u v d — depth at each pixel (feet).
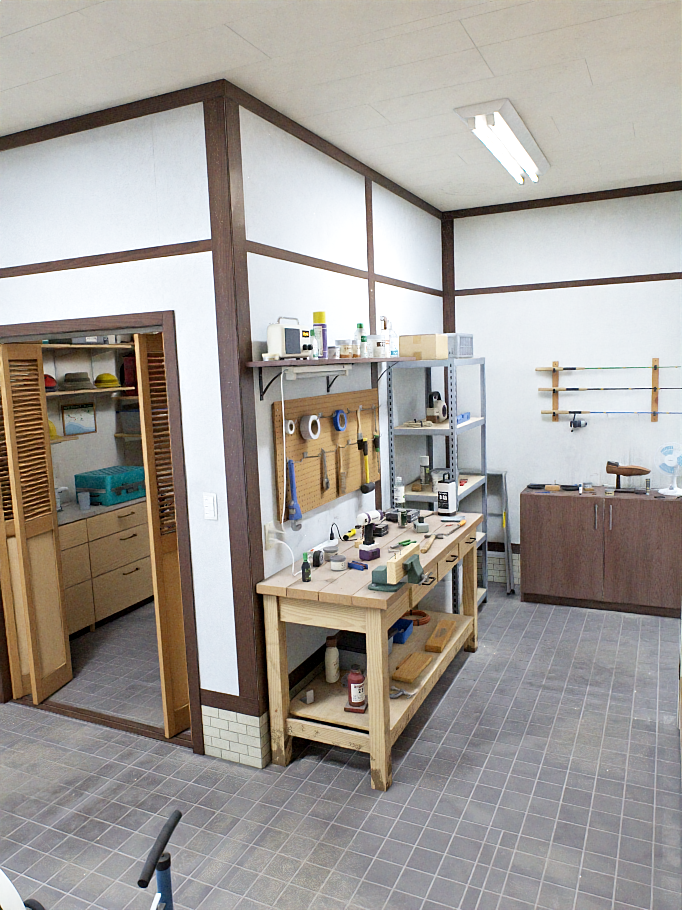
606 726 10.889
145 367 10.275
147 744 10.894
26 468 12.064
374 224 13.526
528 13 7.433
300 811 9.113
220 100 8.907
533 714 11.350
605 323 16.133
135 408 18.882
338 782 9.716
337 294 12.078
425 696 11.038
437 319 17.347
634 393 16.066
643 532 15.093
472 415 17.793
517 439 17.379
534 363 16.950
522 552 16.310
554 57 8.567
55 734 11.296
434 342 13.777
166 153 9.392
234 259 9.166
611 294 15.993
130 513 16.643
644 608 15.435
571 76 9.176
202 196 9.237
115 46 7.821
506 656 13.594
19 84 8.732
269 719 10.254
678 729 10.712
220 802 9.366
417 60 8.512
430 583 10.508
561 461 16.987
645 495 15.368
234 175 9.123
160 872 5.624
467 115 10.133
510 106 10.110
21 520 11.891
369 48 8.134
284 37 7.775
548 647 13.932
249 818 9.010
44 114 9.785
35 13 7.022
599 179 14.714
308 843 8.494
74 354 16.892
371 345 12.611
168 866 5.645
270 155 9.963
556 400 16.793
